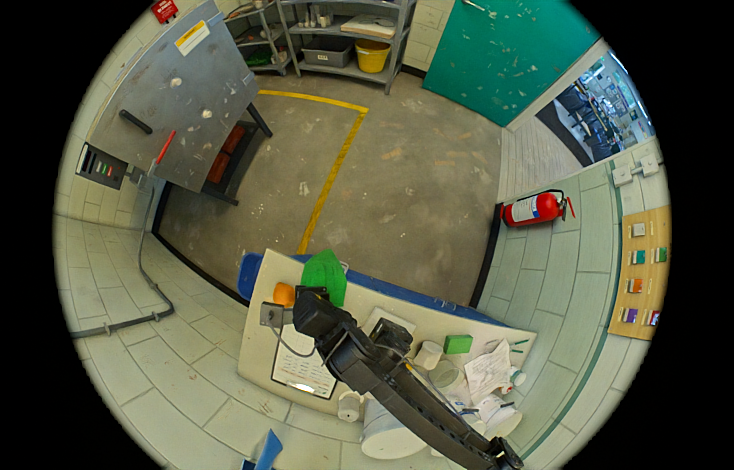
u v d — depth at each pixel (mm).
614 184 246
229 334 706
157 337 355
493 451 121
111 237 492
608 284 244
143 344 265
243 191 1248
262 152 1283
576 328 337
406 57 1227
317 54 1112
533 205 703
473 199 1292
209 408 263
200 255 1185
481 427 303
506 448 98
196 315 670
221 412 278
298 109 1330
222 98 573
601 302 255
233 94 621
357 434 412
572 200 540
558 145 1438
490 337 534
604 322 203
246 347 507
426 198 1279
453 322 538
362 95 1360
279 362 502
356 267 1219
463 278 1230
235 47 434
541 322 548
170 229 1192
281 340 237
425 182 1291
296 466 203
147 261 712
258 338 514
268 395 469
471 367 516
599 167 341
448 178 1302
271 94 1347
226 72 495
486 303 1032
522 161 1359
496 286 1003
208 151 660
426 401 262
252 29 945
